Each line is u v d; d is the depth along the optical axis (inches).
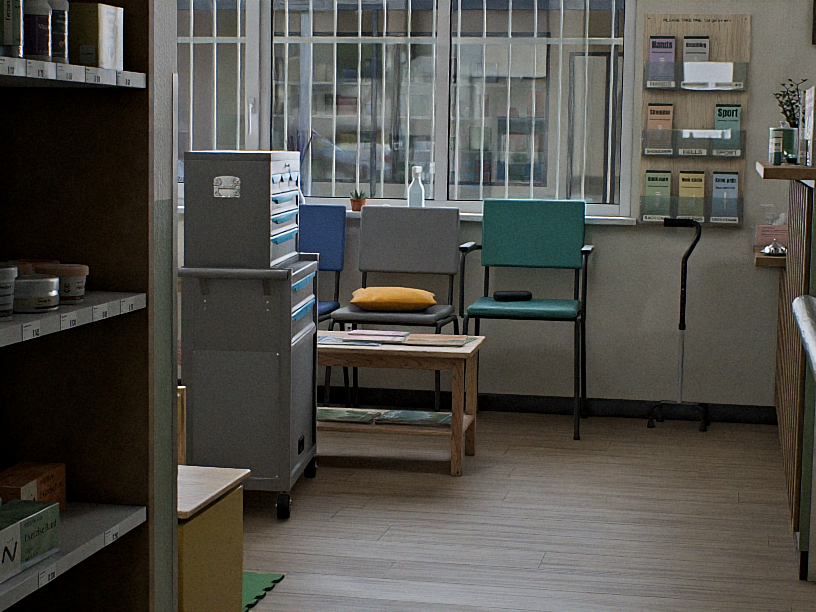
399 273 271.68
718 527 190.84
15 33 72.96
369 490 208.10
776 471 224.19
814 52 254.95
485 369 270.43
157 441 117.13
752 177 258.76
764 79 256.87
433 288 270.80
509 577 167.59
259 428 191.61
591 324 266.19
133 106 87.34
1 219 89.50
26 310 76.98
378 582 164.92
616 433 251.71
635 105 261.25
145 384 88.80
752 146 258.27
